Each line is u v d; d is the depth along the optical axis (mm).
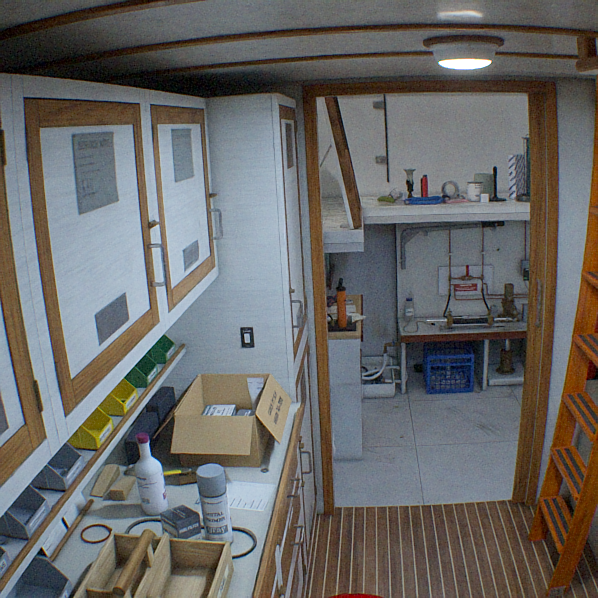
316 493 2895
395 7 984
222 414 1954
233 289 2100
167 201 1564
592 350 2125
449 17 1077
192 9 909
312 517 2678
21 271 845
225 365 2170
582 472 2215
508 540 2604
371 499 3074
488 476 3174
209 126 1975
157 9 877
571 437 2425
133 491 1630
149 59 1448
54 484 1246
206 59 1568
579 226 2518
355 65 1968
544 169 2493
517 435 3580
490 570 2413
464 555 2545
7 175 804
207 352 2165
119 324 1219
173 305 1581
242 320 2123
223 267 2085
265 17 1034
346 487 3205
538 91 2390
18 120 828
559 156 2457
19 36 897
